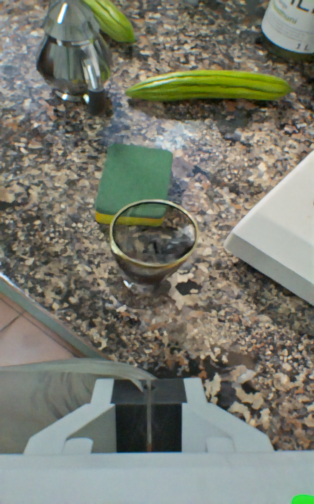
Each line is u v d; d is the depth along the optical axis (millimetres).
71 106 508
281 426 370
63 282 411
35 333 1265
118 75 537
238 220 459
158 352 389
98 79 471
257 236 389
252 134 513
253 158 498
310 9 500
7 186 452
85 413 109
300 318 416
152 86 498
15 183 455
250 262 419
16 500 70
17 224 434
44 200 449
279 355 398
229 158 494
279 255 385
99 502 70
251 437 98
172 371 383
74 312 399
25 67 529
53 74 460
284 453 83
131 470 77
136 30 576
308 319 416
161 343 393
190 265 430
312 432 370
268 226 385
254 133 514
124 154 445
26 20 566
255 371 389
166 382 127
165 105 522
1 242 424
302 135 520
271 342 403
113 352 386
